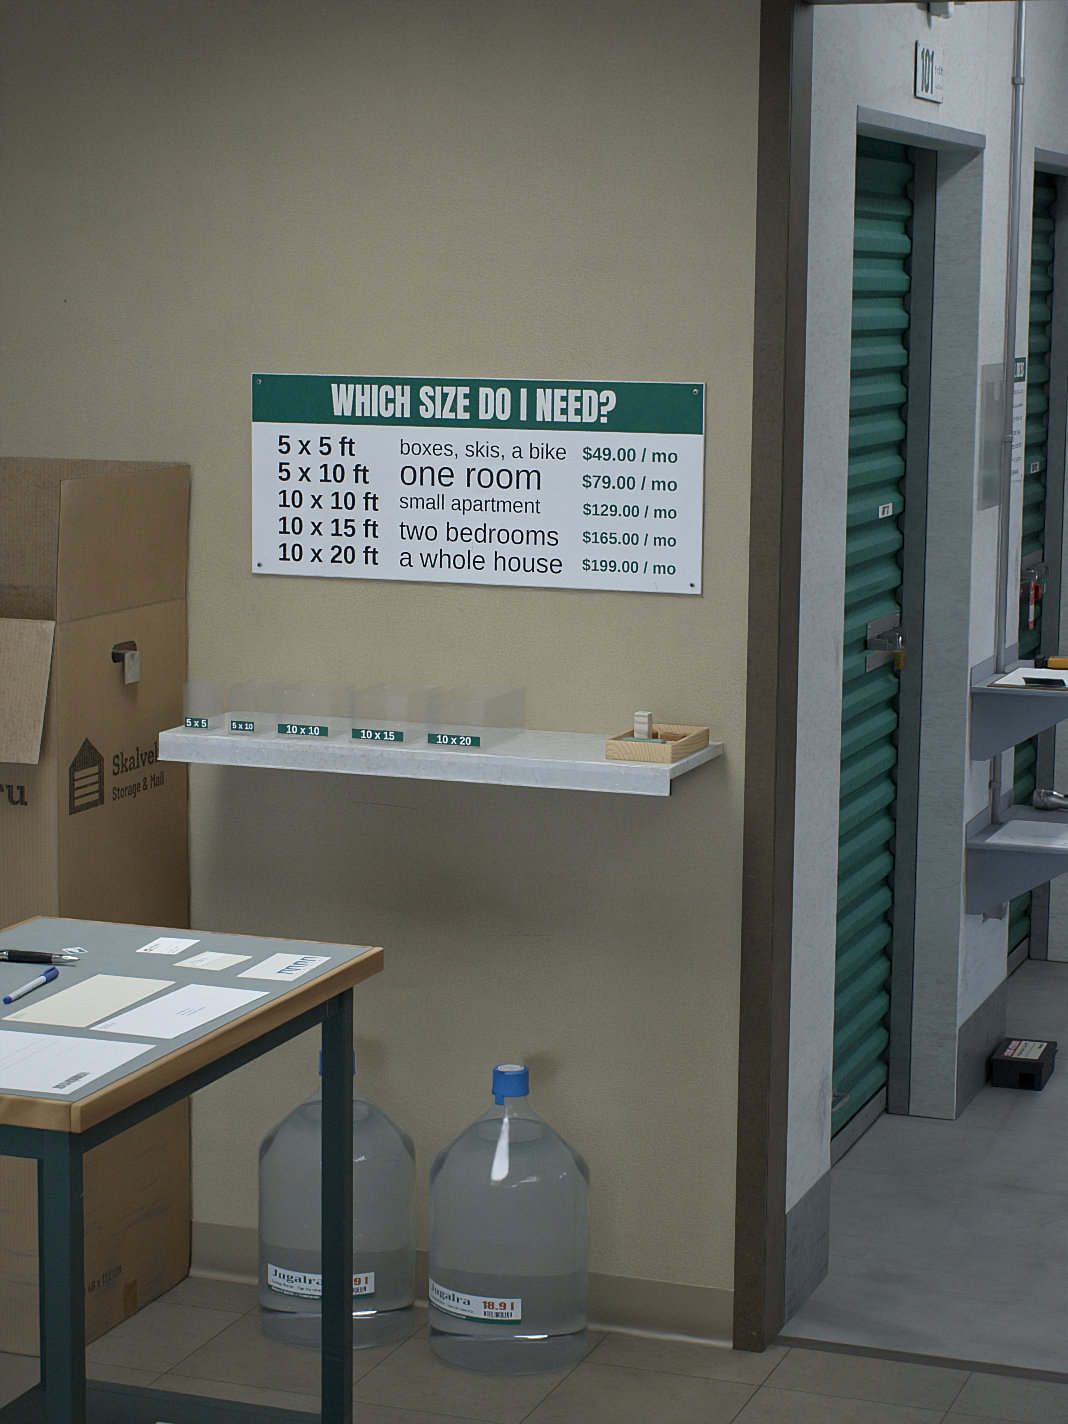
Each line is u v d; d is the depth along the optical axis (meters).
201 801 5.231
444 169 4.923
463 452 4.968
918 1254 5.509
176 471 5.083
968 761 6.304
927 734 6.301
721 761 4.892
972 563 6.223
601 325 4.865
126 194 5.129
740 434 4.809
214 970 3.679
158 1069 3.237
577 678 4.960
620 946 4.996
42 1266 3.985
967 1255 5.506
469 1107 5.130
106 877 4.957
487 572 4.981
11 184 5.202
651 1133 5.020
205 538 5.162
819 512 5.024
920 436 6.223
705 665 4.880
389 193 4.962
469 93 4.891
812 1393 4.814
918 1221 5.703
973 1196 5.863
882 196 5.956
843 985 6.080
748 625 4.835
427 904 5.108
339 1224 3.823
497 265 4.914
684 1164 5.007
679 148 4.782
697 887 4.935
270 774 5.178
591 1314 5.098
